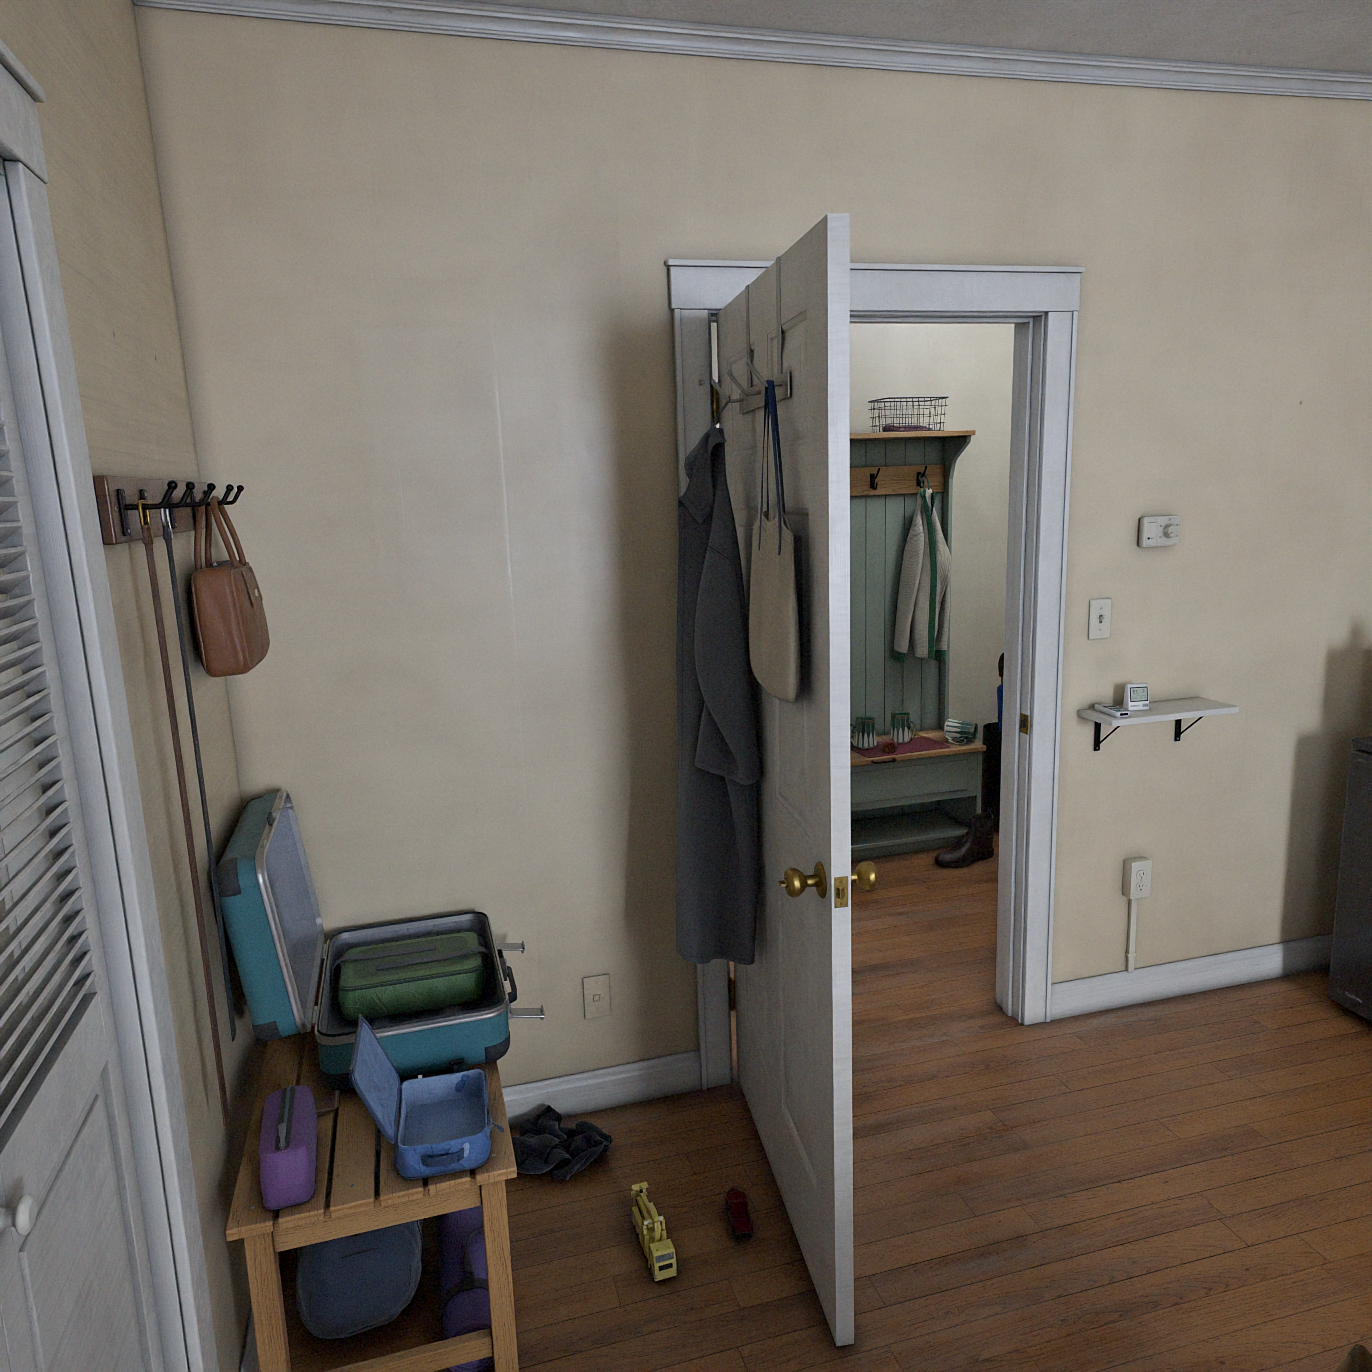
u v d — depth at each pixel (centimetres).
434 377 229.9
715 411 247.6
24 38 131.9
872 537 449.9
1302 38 251.4
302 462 225.6
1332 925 336.3
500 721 248.2
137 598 159.0
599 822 260.0
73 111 151.0
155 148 207.8
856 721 445.4
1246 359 288.0
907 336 440.8
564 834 258.0
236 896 186.2
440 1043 202.1
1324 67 270.6
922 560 445.3
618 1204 237.2
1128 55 255.8
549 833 256.9
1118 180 267.3
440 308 227.6
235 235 214.3
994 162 257.1
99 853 133.8
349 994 218.7
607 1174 247.5
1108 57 255.4
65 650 128.4
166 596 178.7
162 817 161.8
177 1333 148.4
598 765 257.2
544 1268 219.0
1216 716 308.1
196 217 211.8
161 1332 147.7
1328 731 320.9
